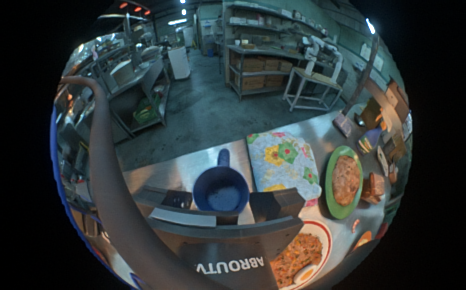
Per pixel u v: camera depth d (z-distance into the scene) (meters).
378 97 0.141
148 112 1.384
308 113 1.720
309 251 0.096
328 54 1.536
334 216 0.140
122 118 1.140
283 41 1.489
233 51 1.533
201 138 1.393
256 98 1.895
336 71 1.035
